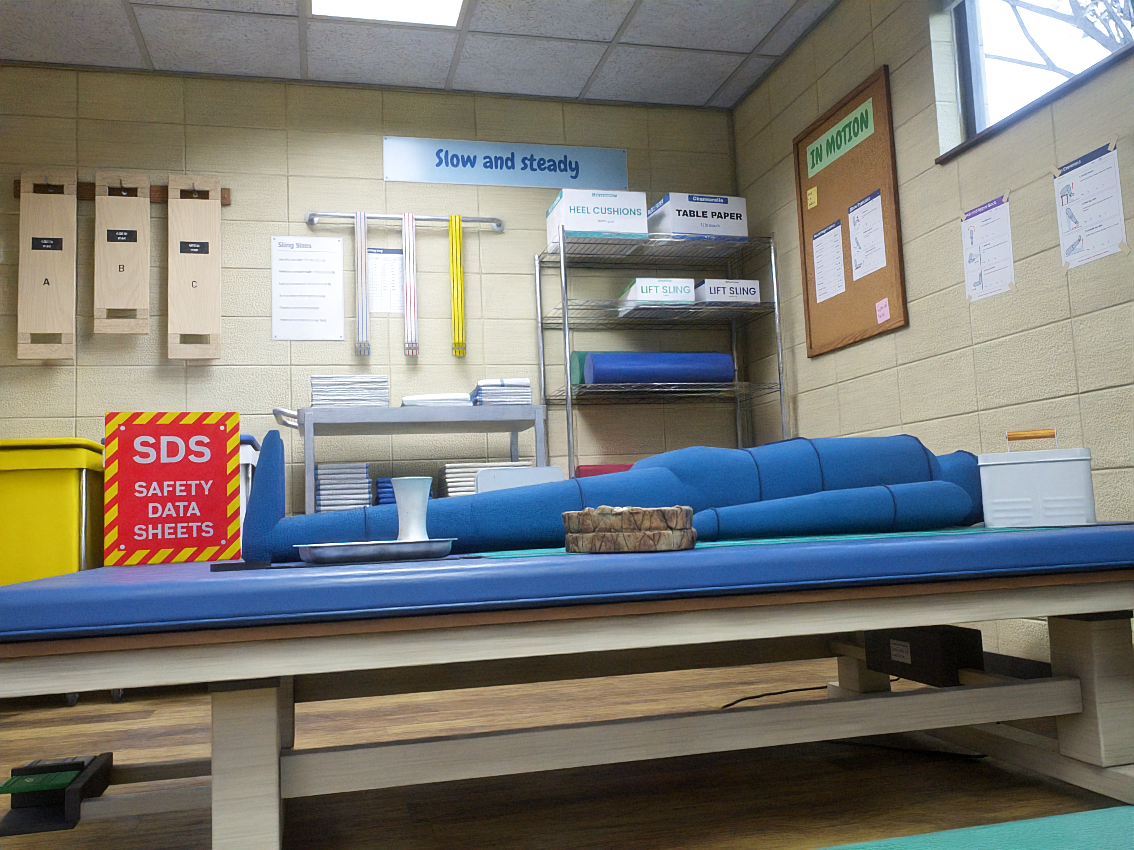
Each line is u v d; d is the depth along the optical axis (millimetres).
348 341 4111
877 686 2498
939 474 2037
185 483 2014
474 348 4240
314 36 3802
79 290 3874
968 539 1535
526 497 1829
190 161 4032
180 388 3928
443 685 2268
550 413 4292
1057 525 1903
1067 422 2615
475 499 1819
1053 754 1840
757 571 1427
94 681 1226
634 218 4066
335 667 1298
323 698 2200
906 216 3311
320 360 4074
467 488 3632
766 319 4353
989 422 2919
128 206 3895
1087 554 1569
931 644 2034
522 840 1706
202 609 1238
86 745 2637
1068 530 1678
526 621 1349
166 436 2011
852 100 3607
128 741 2665
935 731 2194
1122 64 2417
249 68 4042
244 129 4099
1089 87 2521
